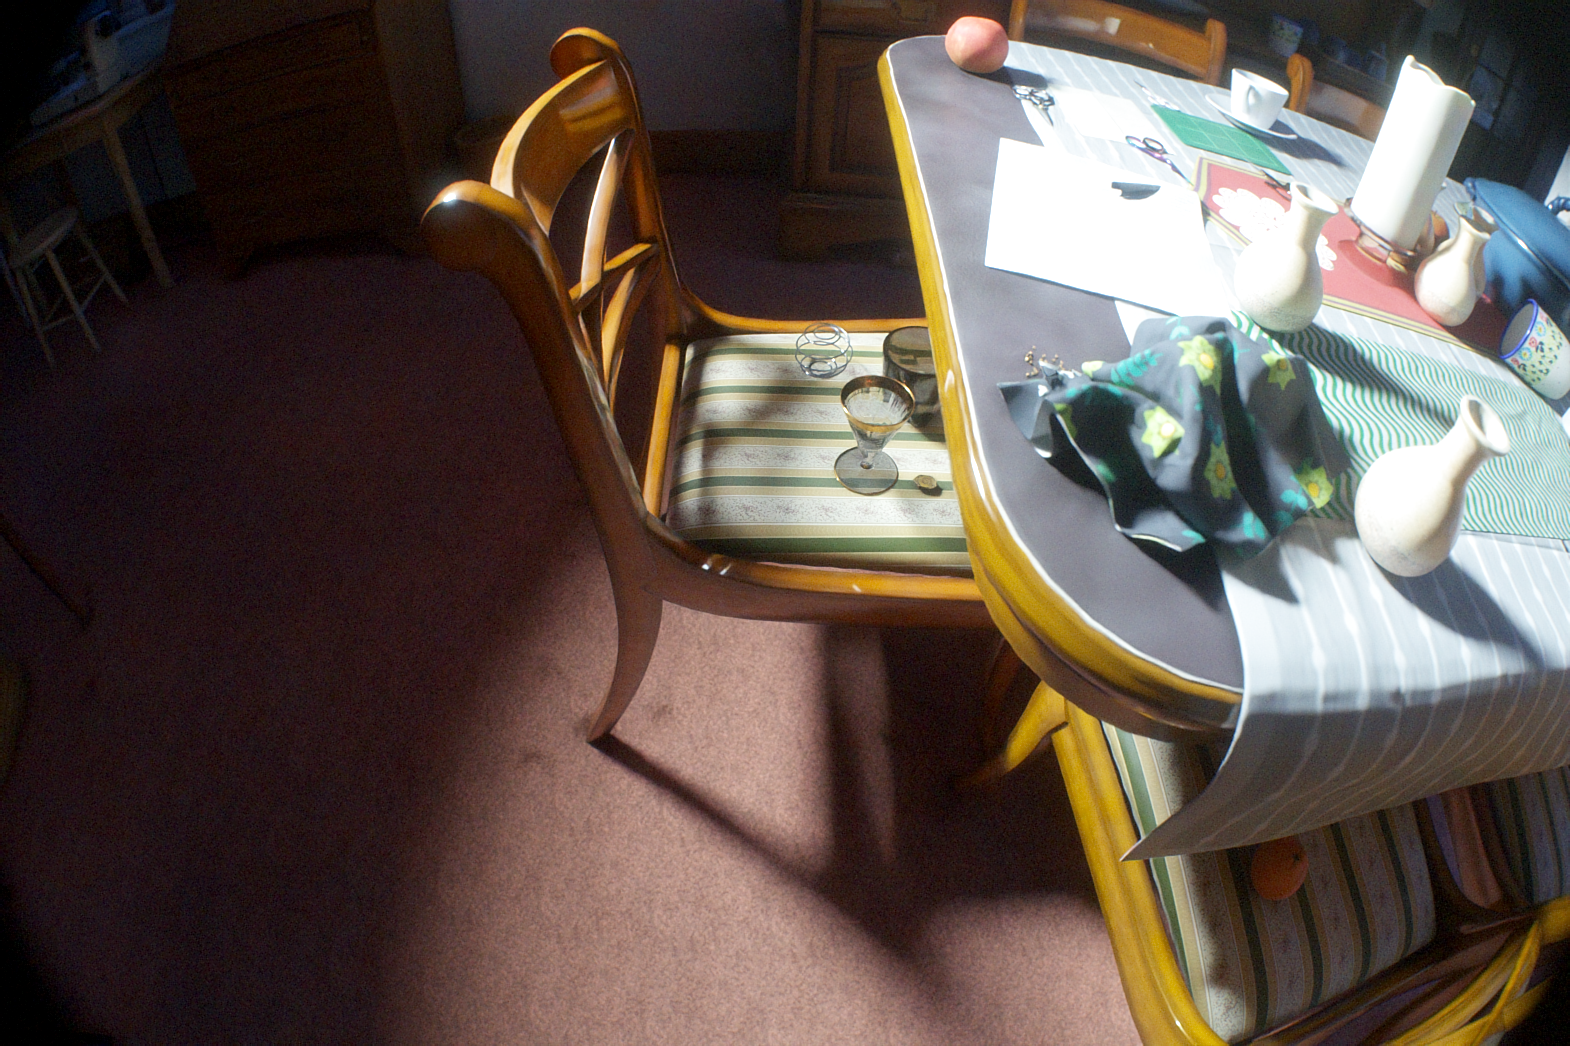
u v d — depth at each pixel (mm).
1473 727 364
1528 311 564
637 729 1146
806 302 1788
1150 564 405
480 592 1277
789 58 1897
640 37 1839
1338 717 352
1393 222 588
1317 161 866
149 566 1260
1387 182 570
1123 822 632
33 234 1427
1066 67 938
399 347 1669
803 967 942
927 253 593
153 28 1496
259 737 1075
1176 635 378
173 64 1288
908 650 1247
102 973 757
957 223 611
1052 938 964
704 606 809
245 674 1142
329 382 1596
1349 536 424
